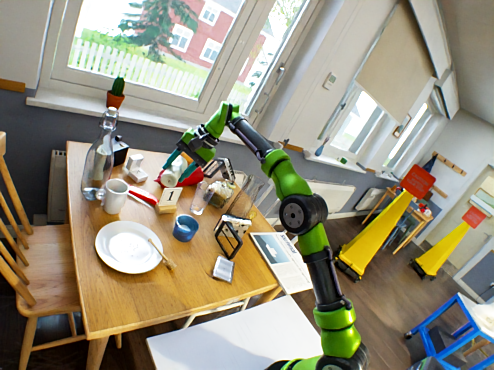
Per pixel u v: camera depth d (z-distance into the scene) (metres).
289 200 0.460
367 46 1.705
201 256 0.778
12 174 0.997
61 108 0.940
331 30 1.448
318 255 0.431
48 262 0.766
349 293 2.205
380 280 2.671
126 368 0.962
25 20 0.706
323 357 0.402
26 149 0.974
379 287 2.531
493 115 3.221
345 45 1.589
